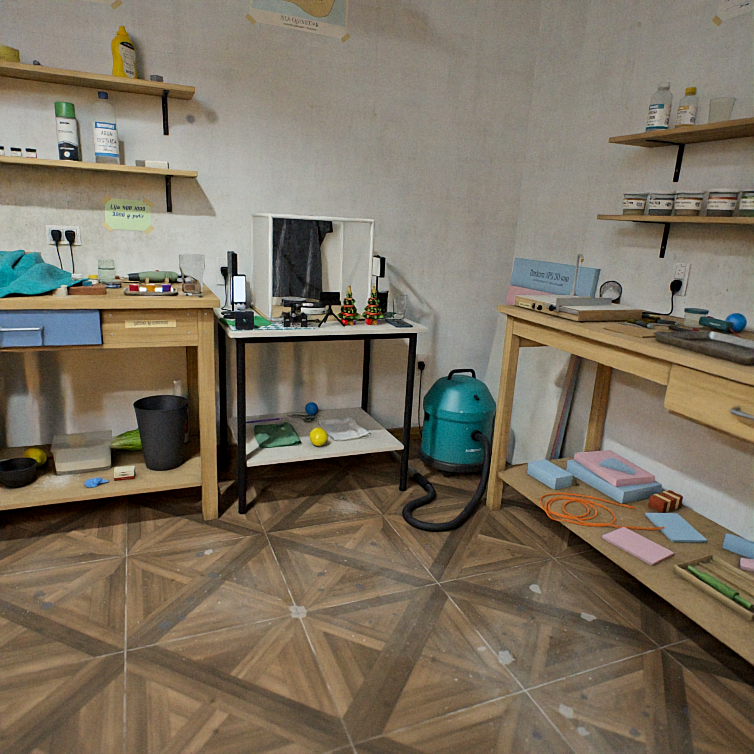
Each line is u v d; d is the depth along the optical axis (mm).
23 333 1816
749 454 1973
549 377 2697
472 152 2879
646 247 2320
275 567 1966
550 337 2024
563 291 2721
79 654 1544
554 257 2828
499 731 1379
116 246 2387
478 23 2719
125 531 2134
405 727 1377
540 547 2180
